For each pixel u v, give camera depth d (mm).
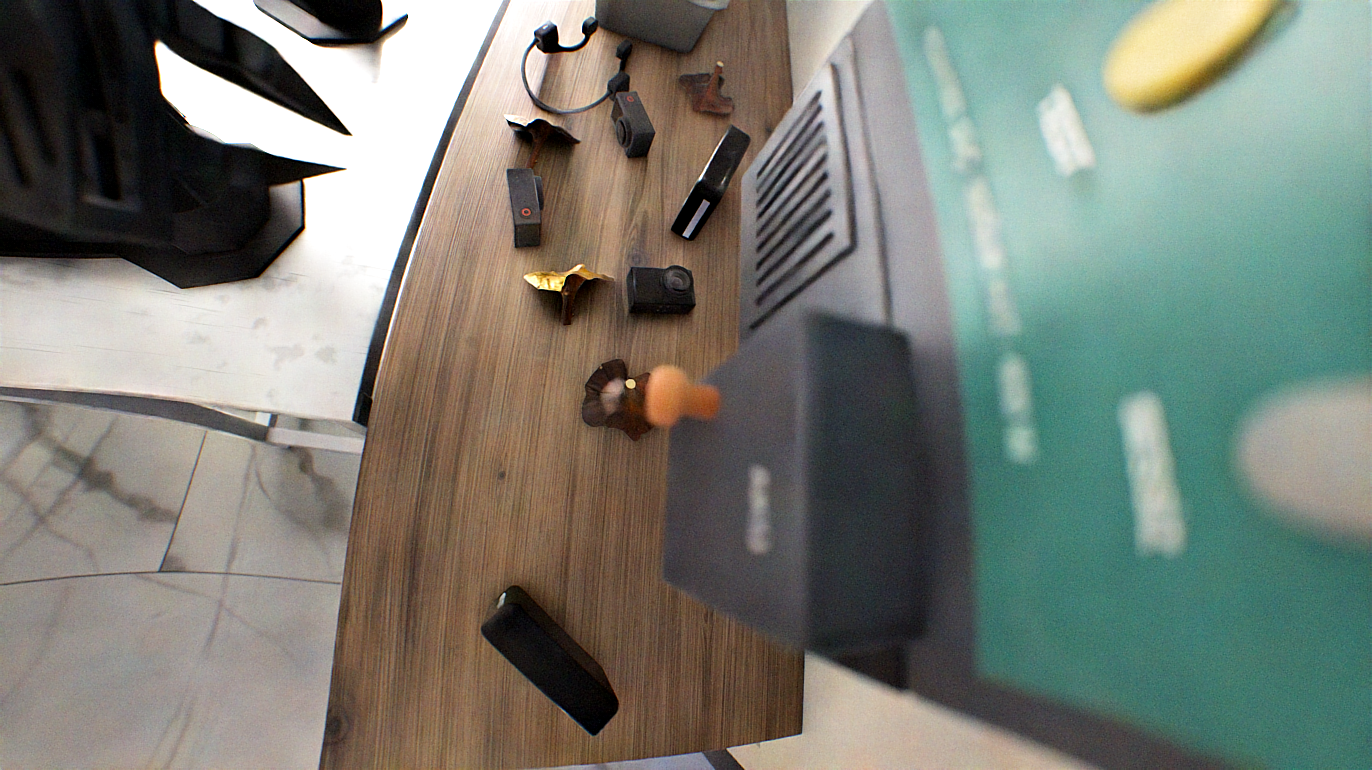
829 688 420
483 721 337
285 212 468
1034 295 94
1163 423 67
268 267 456
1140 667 63
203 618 839
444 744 321
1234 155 60
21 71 135
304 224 482
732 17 686
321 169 225
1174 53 65
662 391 155
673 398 156
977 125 113
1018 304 98
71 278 383
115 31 143
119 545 815
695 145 577
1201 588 58
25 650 753
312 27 528
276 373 439
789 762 453
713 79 576
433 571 354
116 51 144
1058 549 81
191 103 457
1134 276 73
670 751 388
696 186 447
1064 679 74
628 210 513
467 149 454
